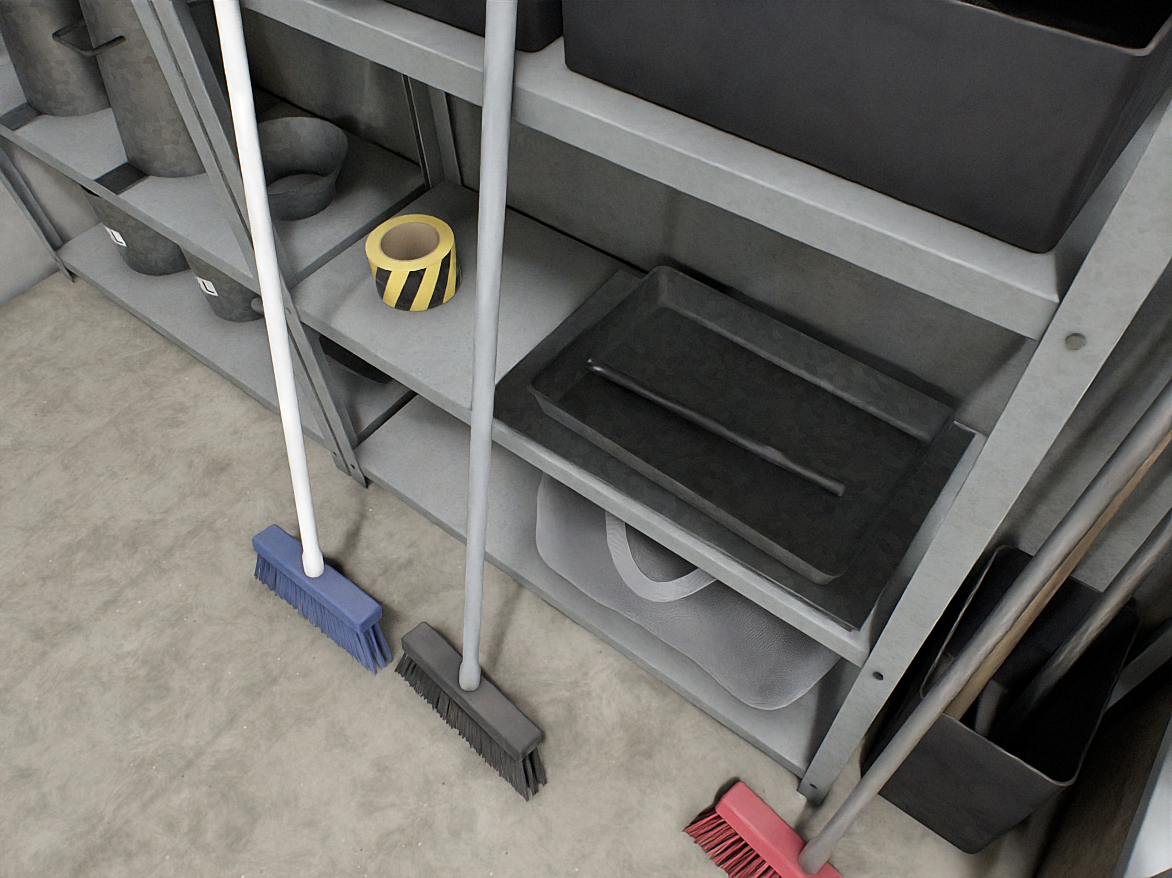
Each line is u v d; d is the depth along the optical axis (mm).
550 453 996
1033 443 539
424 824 1159
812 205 531
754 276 1078
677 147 570
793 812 1155
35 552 1440
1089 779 1109
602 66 606
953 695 803
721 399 1029
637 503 950
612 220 1175
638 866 1120
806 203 533
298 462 1113
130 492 1510
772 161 557
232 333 1646
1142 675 1062
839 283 1001
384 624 1341
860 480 952
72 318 1787
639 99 606
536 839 1143
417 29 676
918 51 460
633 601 1179
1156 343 812
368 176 1336
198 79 908
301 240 1245
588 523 1142
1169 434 728
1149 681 1111
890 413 998
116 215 1637
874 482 949
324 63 1354
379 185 1321
